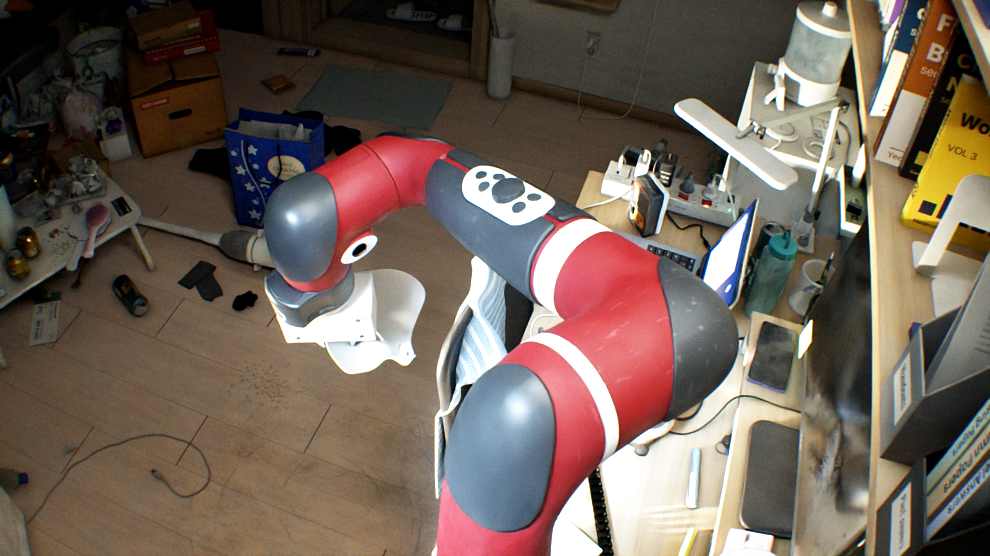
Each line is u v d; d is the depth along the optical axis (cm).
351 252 87.7
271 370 238.0
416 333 252.2
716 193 185.8
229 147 256.5
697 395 59.2
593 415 53.6
